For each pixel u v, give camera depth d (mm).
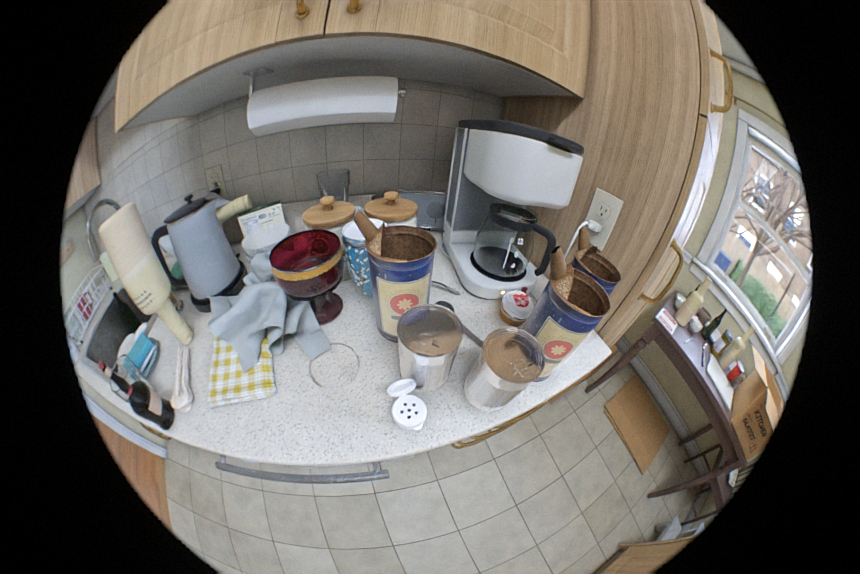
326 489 534
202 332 245
